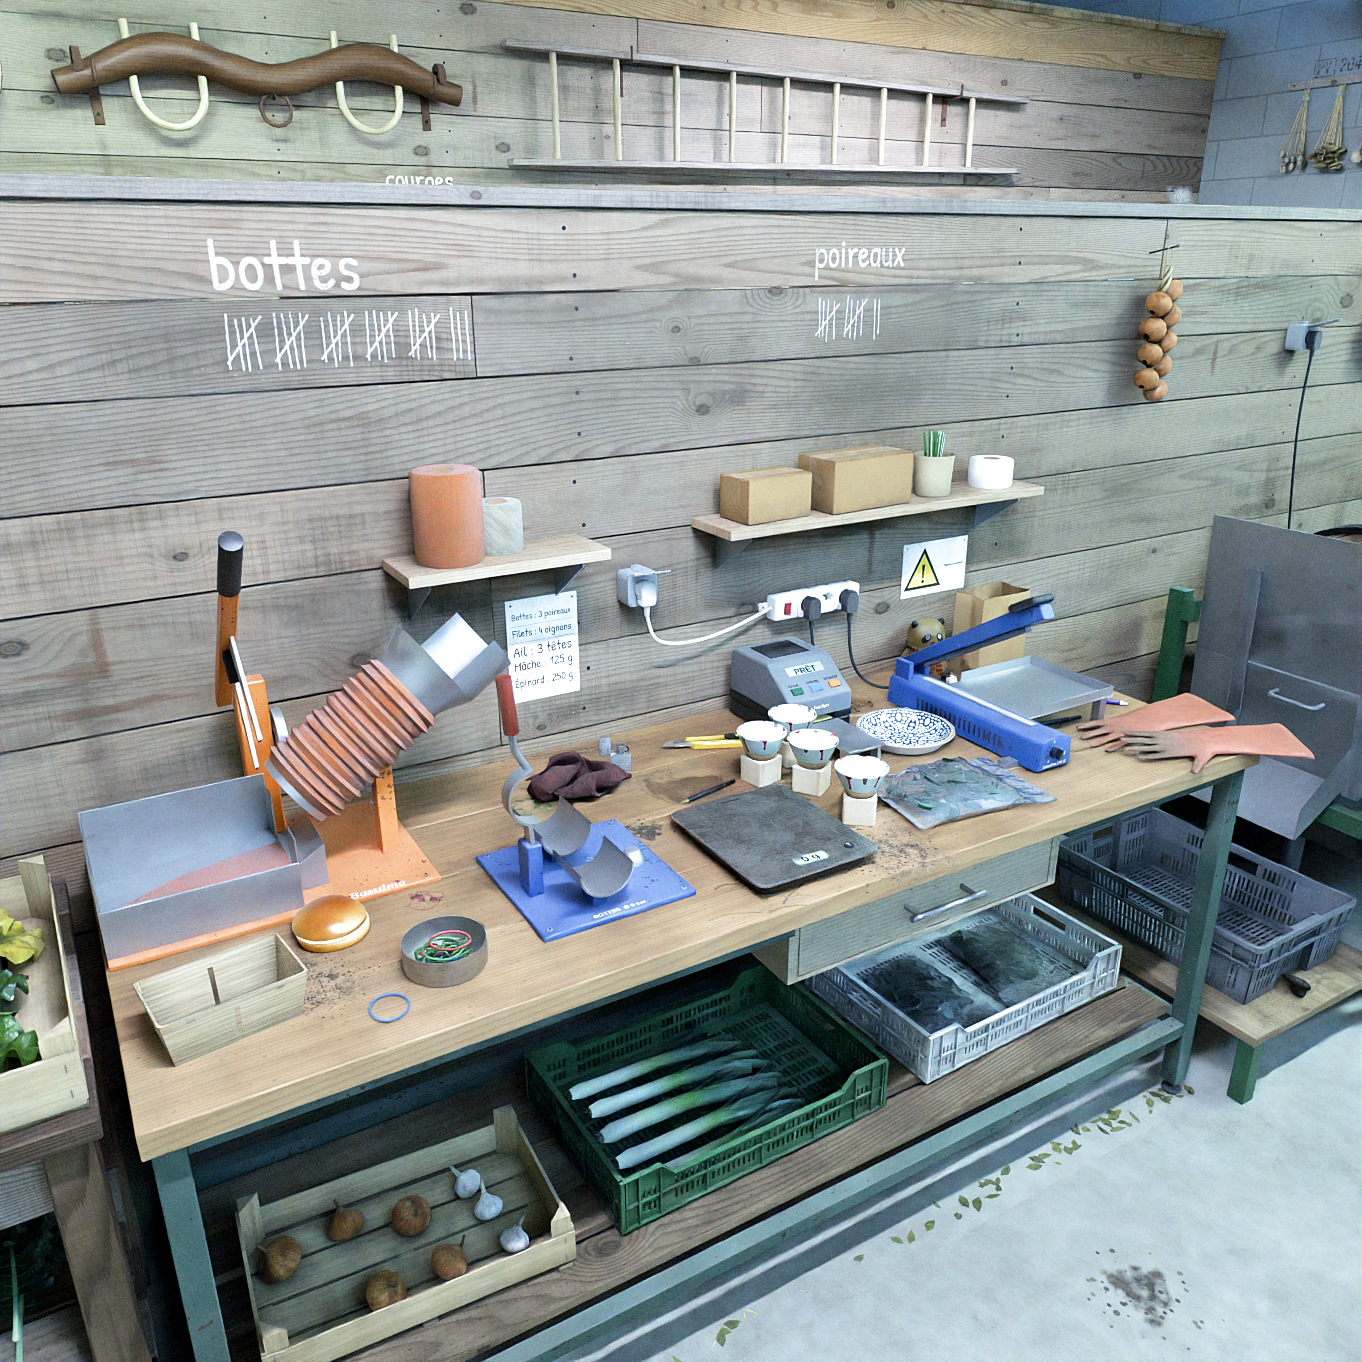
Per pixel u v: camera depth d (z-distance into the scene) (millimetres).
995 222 2448
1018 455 2699
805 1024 2415
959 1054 2329
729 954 1701
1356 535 2803
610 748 2151
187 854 1814
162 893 1705
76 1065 1319
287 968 1506
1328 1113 2516
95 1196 1384
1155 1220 2240
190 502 1788
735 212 2122
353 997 1512
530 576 2135
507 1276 1824
